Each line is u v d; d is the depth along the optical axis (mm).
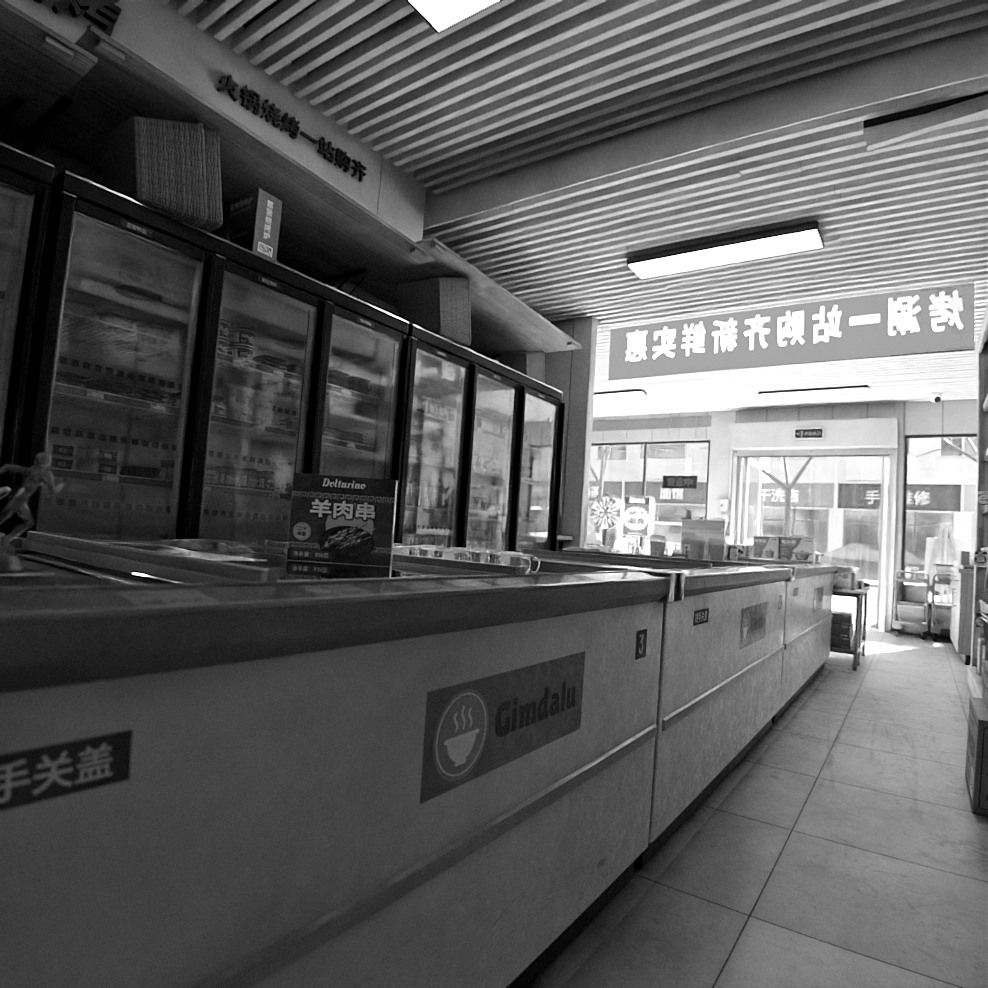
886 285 4348
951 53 2390
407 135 3350
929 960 1320
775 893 1595
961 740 3040
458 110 3118
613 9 2419
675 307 5161
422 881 869
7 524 1956
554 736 1190
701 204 3558
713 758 2127
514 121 3233
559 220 3789
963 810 2167
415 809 866
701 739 1999
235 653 617
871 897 1583
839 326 4546
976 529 4581
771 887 1624
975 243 3645
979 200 3177
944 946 1371
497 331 4810
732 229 3755
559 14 2466
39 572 686
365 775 786
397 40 2651
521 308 4326
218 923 618
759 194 3368
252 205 2772
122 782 541
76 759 509
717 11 2380
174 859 580
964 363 5888
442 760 912
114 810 535
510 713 1060
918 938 1403
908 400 7461
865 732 3126
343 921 748
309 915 715
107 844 530
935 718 3455
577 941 1363
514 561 1554
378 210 3619
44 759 489
